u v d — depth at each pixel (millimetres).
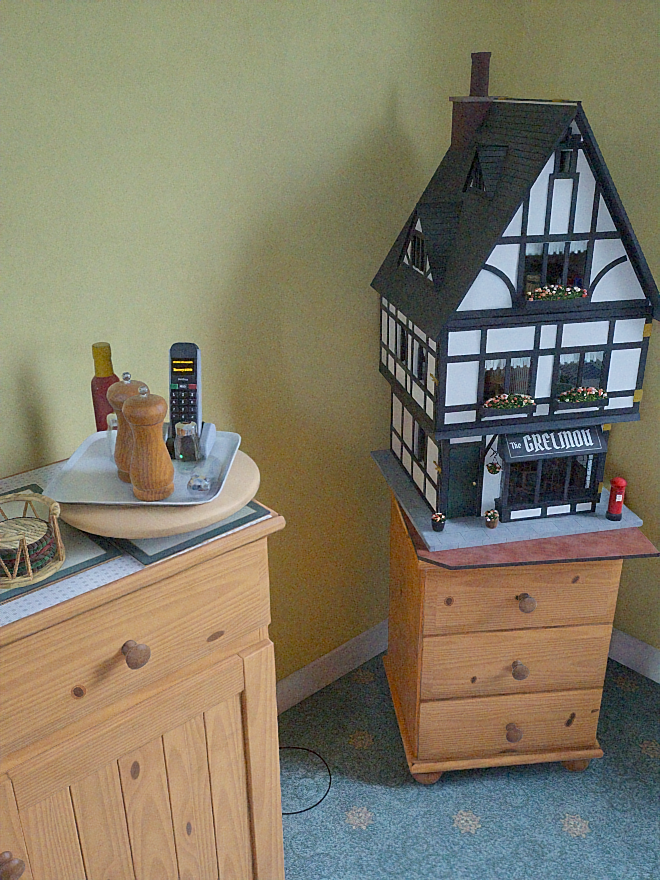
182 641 1199
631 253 1500
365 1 1638
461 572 1638
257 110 1545
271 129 1578
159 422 1118
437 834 1758
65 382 1447
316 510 1983
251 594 1264
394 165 1821
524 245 1450
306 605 2062
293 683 2096
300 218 1689
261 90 1538
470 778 1898
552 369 1561
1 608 1024
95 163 1367
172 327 1560
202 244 1551
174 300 1546
